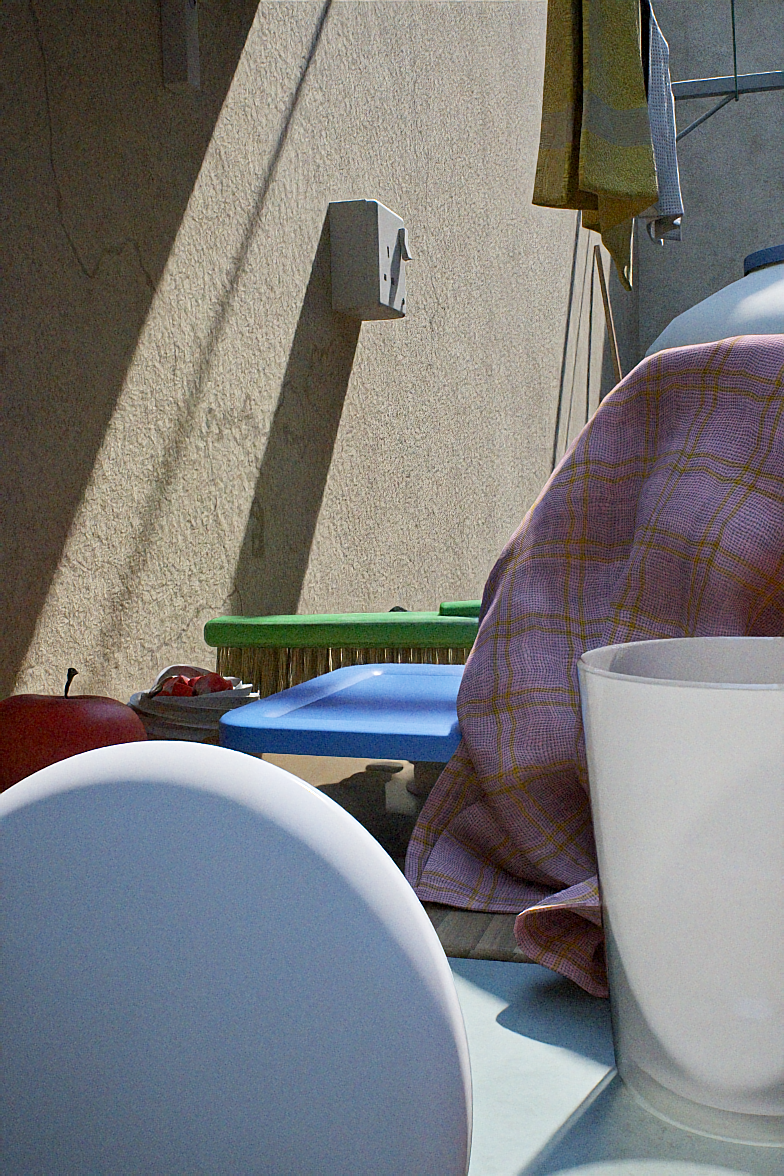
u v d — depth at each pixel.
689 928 0.317
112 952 0.179
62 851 0.188
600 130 1.302
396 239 1.080
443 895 0.403
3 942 0.186
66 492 0.638
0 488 0.582
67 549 0.639
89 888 0.184
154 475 0.732
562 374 2.296
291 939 0.173
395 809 0.528
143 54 0.721
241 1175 0.165
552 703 0.410
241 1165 0.165
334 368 1.047
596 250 2.758
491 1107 0.275
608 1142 0.259
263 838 0.180
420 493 1.315
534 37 2.017
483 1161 0.253
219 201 0.823
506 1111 0.273
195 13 0.751
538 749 0.402
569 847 0.408
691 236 3.785
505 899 0.406
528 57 1.962
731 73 3.718
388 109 1.206
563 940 0.339
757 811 0.378
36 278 0.612
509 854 0.417
